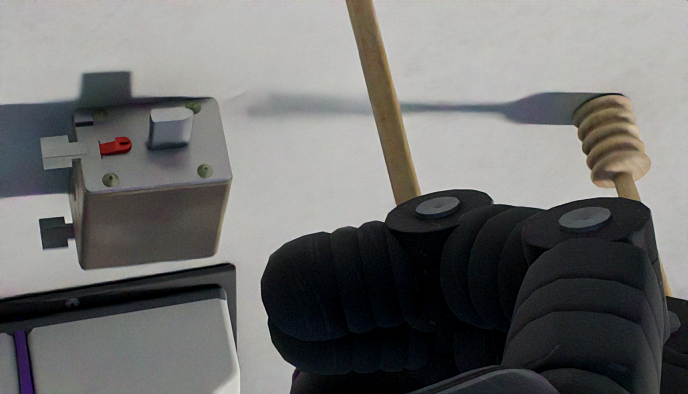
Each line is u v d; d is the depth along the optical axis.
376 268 0.192
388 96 0.411
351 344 0.210
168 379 0.611
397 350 0.210
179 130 0.507
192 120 0.521
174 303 0.625
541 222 0.183
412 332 0.210
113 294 0.621
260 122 0.545
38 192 0.555
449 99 0.556
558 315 0.159
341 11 0.500
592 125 0.571
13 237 0.577
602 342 0.154
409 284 0.192
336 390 0.221
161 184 0.508
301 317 0.193
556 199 0.634
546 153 0.601
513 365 0.155
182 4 0.481
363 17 0.421
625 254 0.172
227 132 0.546
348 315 0.193
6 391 0.606
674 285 0.727
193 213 0.526
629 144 0.565
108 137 0.513
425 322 0.195
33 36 0.480
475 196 0.196
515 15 0.520
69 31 0.482
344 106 0.546
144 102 0.521
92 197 0.506
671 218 0.668
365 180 0.592
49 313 0.622
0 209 0.560
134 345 0.617
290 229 0.612
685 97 0.586
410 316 0.194
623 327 0.157
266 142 0.556
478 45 0.531
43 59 0.491
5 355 0.613
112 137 0.514
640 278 0.168
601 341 0.154
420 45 0.524
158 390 0.609
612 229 0.177
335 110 0.547
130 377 0.611
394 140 0.406
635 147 0.566
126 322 0.621
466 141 0.582
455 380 0.145
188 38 0.496
